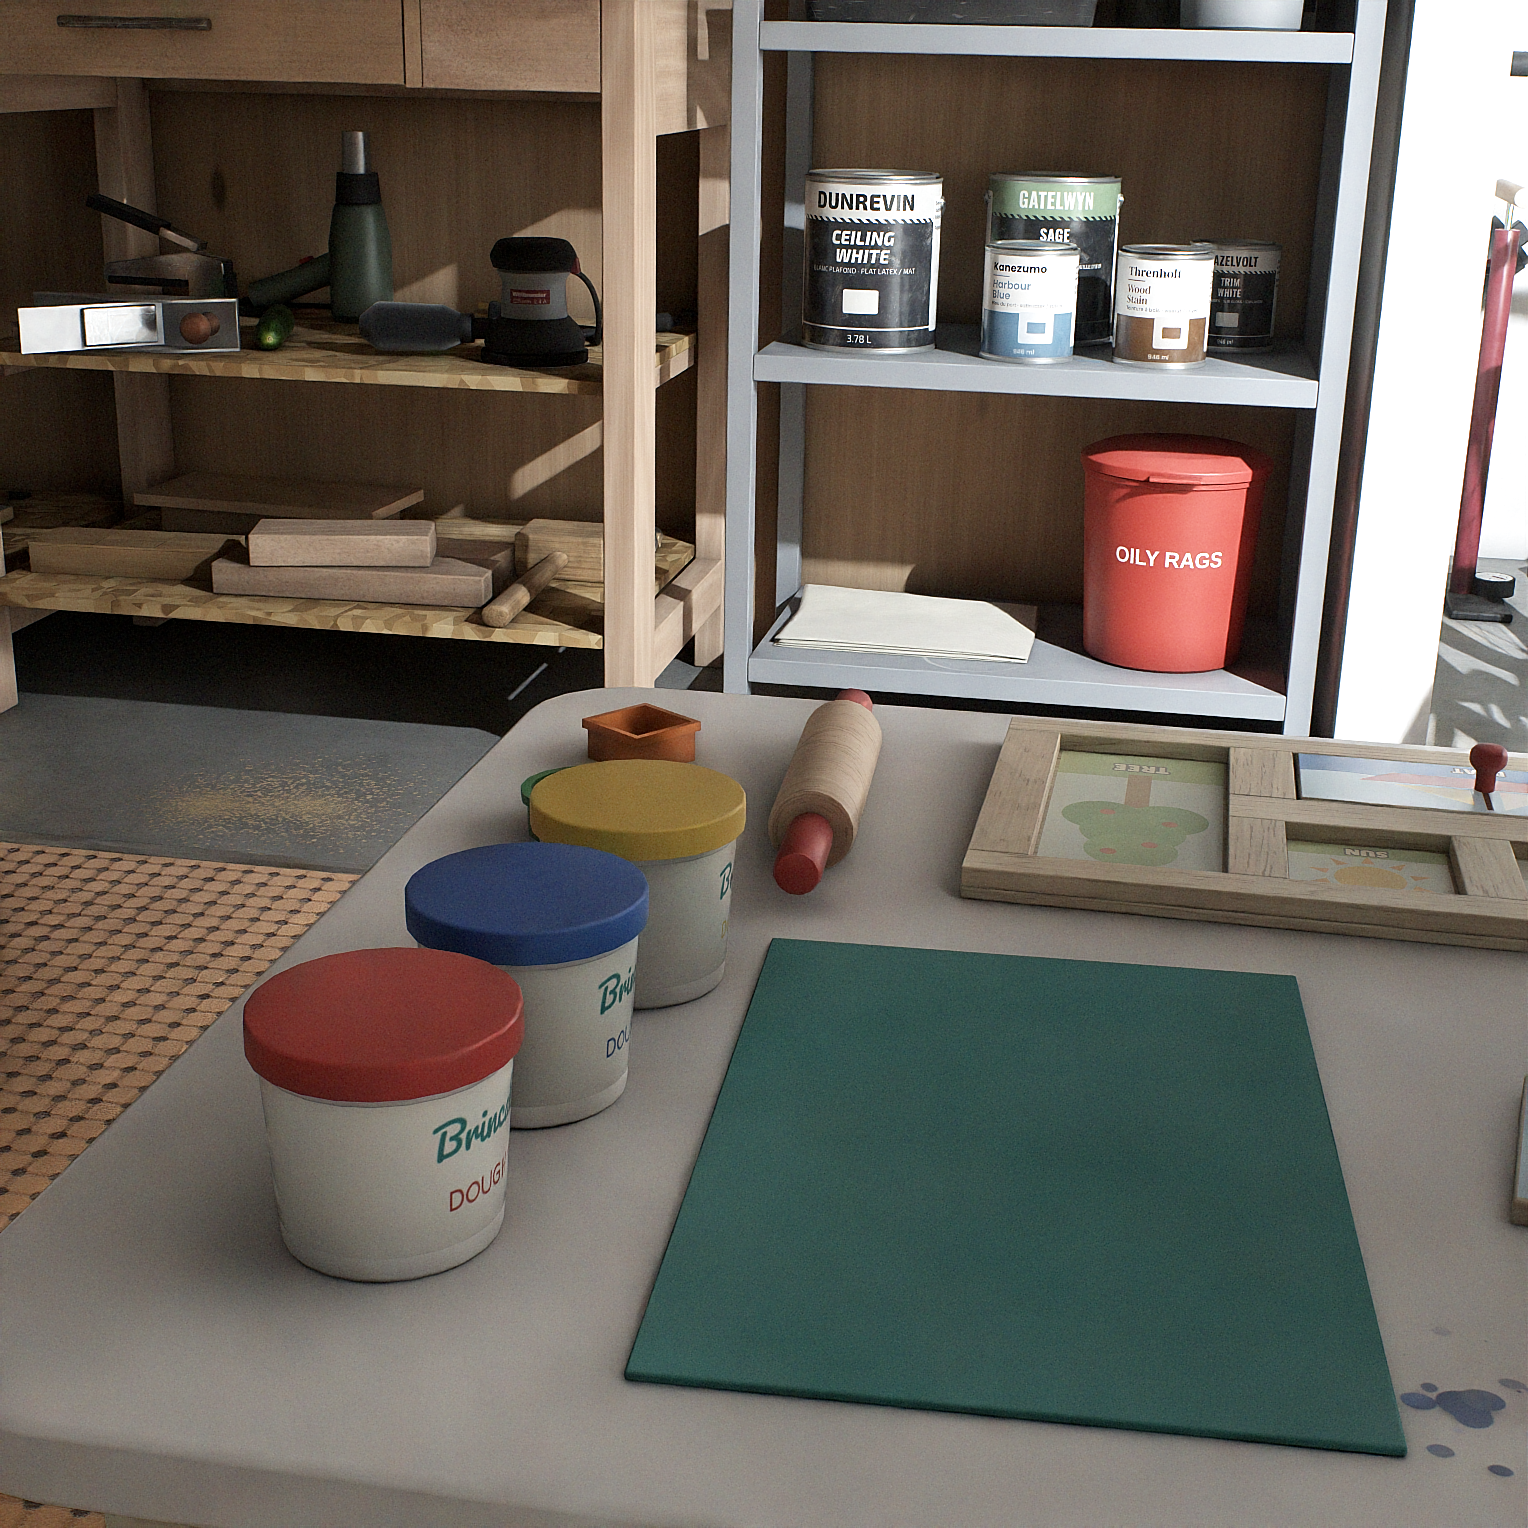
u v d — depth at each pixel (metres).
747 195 2.373
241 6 2.228
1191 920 0.774
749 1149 0.601
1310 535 2.376
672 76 2.331
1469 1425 0.491
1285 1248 0.557
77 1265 0.543
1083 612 2.602
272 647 2.905
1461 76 2.171
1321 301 2.621
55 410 3.018
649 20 2.210
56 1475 0.483
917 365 2.397
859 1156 0.599
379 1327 0.520
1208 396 2.349
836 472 2.837
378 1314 0.525
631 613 2.358
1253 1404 0.493
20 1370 0.500
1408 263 2.236
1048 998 0.701
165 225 2.615
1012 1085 0.642
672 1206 0.577
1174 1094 0.638
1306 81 2.580
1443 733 2.650
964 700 2.740
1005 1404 0.491
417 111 2.790
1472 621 3.178
